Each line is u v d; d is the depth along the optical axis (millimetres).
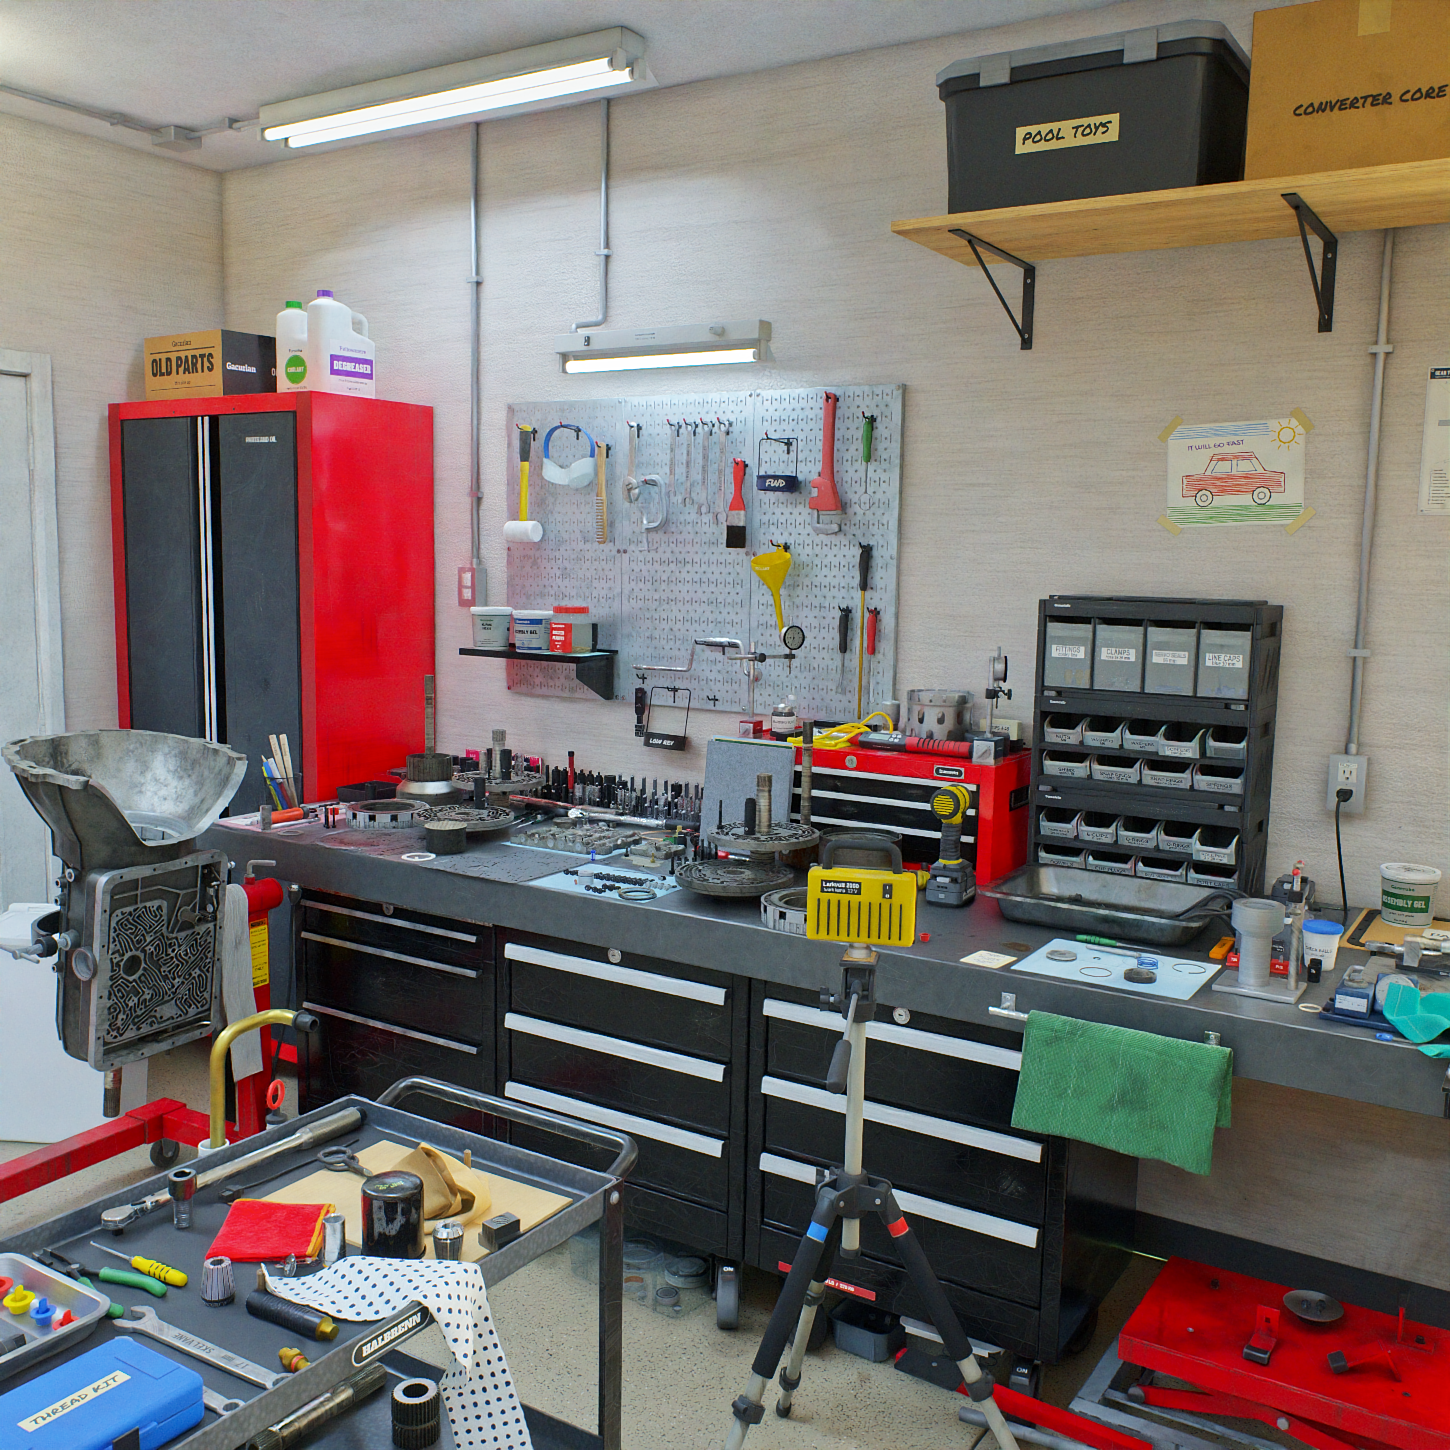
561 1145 3058
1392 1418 2186
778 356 3519
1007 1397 2456
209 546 4024
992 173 2759
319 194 4308
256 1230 1532
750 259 3534
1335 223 2683
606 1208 1607
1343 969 2472
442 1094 1863
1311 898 2872
